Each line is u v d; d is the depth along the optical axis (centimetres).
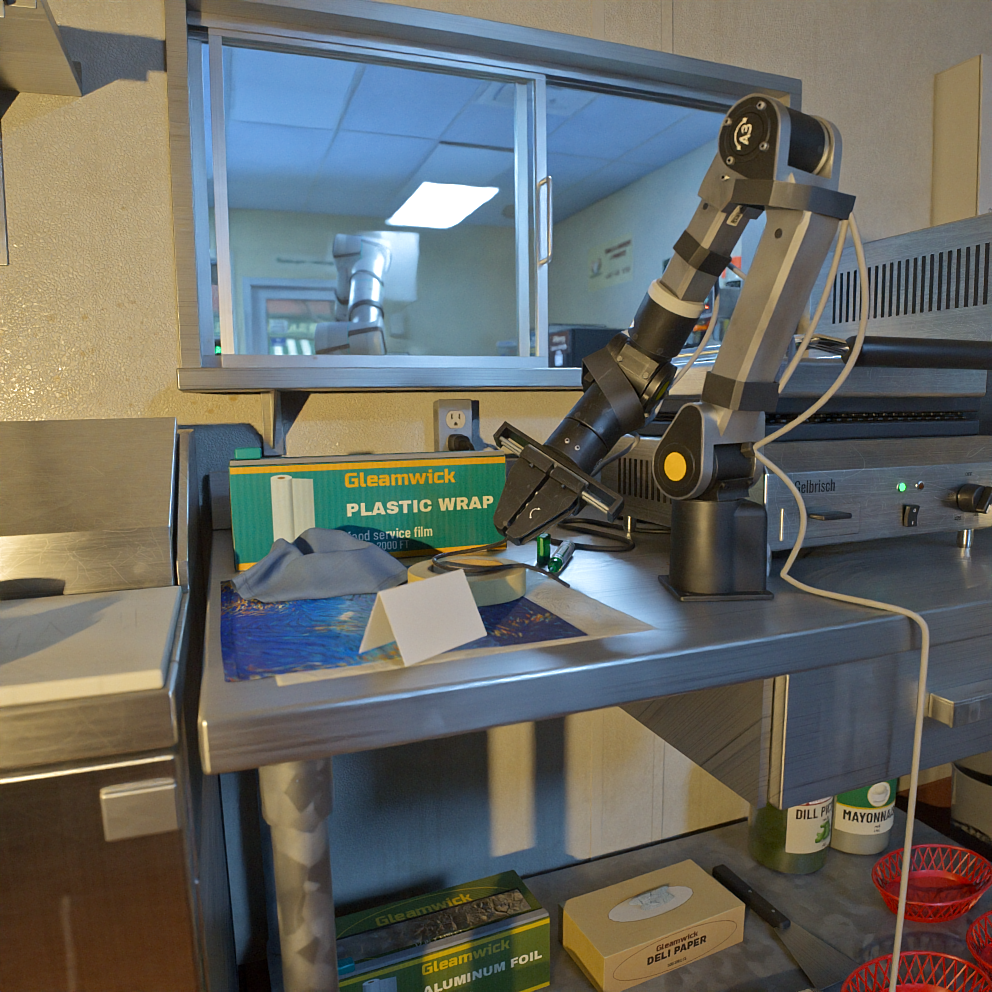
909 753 67.5
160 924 49.4
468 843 136.9
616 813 148.0
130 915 48.6
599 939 109.5
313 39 114.6
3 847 45.3
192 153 112.9
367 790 128.7
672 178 485.8
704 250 66.5
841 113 147.4
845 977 108.1
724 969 111.5
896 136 153.2
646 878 123.9
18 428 83.9
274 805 50.8
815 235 58.8
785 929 118.4
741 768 65.4
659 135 436.9
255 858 123.1
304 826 50.9
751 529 68.7
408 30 116.3
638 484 96.8
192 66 111.3
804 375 77.8
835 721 63.5
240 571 83.3
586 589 73.2
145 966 49.3
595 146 455.9
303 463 84.4
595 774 144.8
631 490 98.6
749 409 65.5
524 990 107.4
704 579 68.9
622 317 558.1
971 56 158.4
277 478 83.5
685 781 153.2
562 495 72.3
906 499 81.1
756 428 69.5
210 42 109.9
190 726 59.0
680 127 423.9
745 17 137.0
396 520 88.7
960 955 111.9
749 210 65.1
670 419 93.5
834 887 130.2
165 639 52.9
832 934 118.2
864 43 147.5
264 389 103.1
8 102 98.2
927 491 82.2
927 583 72.9
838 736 63.9
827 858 138.9
